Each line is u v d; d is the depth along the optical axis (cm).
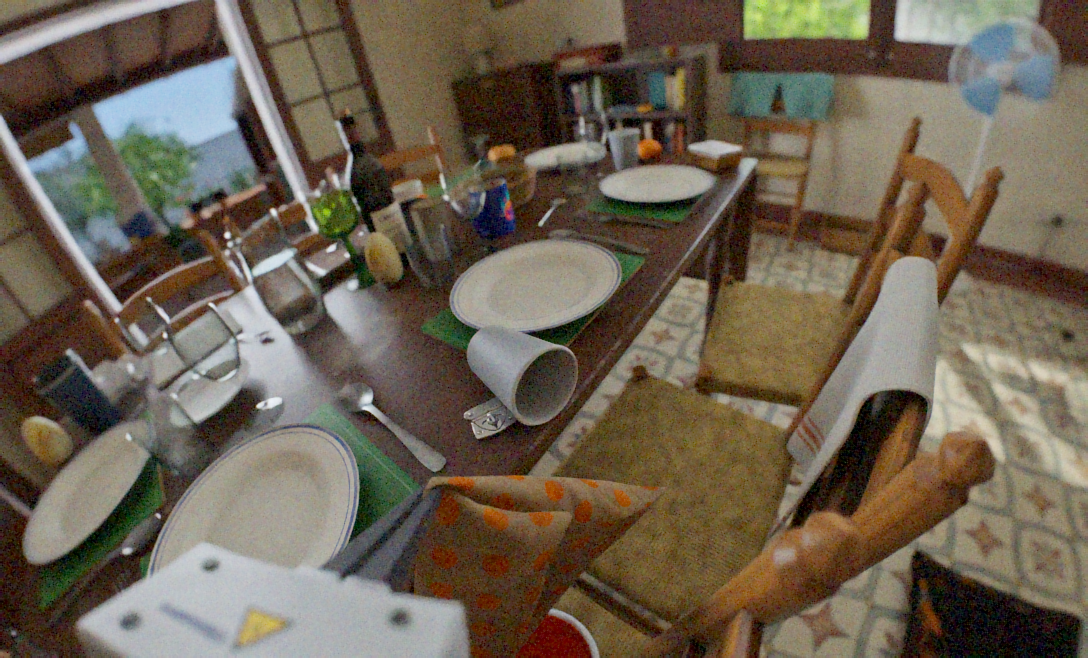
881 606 65.0
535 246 63.5
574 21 225.6
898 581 67.6
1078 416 75.9
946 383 104.6
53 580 26.7
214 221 438.7
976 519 70.1
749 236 105.3
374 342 54.6
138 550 30.7
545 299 52.9
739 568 48.2
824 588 11.5
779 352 79.9
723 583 47.2
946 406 98.2
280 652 7.6
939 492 12.5
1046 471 69.7
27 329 113.6
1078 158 96.7
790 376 73.5
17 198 102.0
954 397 99.5
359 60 208.0
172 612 7.9
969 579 56.0
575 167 106.2
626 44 206.9
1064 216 111.4
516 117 259.8
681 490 60.8
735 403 122.8
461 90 270.7
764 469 59.4
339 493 31.7
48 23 92.3
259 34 165.4
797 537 12.0
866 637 61.4
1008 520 66.0
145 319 327.6
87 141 291.7
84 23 110.7
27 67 179.1
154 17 241.8
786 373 74.4
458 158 314.1
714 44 186.4
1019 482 71.5
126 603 7.6
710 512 56.2
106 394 50.4
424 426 39.8
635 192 80.3
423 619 9.5
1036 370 94.6
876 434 30.6
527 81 233.8
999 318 118.4
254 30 162.8
